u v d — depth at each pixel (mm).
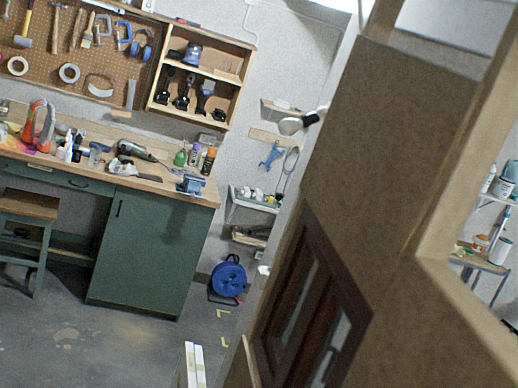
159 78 3908
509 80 1036
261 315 1965
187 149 4101
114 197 3526
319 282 1566
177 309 3871
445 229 1129
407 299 1102
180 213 3625
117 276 3720
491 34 1367
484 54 1380
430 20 1673
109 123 3981
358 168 1462
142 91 3910
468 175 1093
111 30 3704
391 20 1667
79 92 3854
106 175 3438
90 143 3758
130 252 3673
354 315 1331
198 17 3813
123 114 3900
